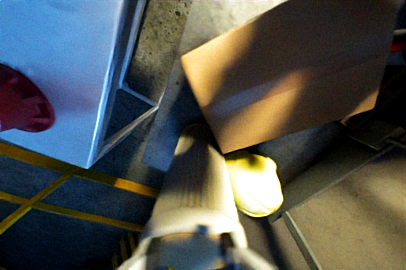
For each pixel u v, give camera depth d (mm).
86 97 317
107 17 239
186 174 197
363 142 351
